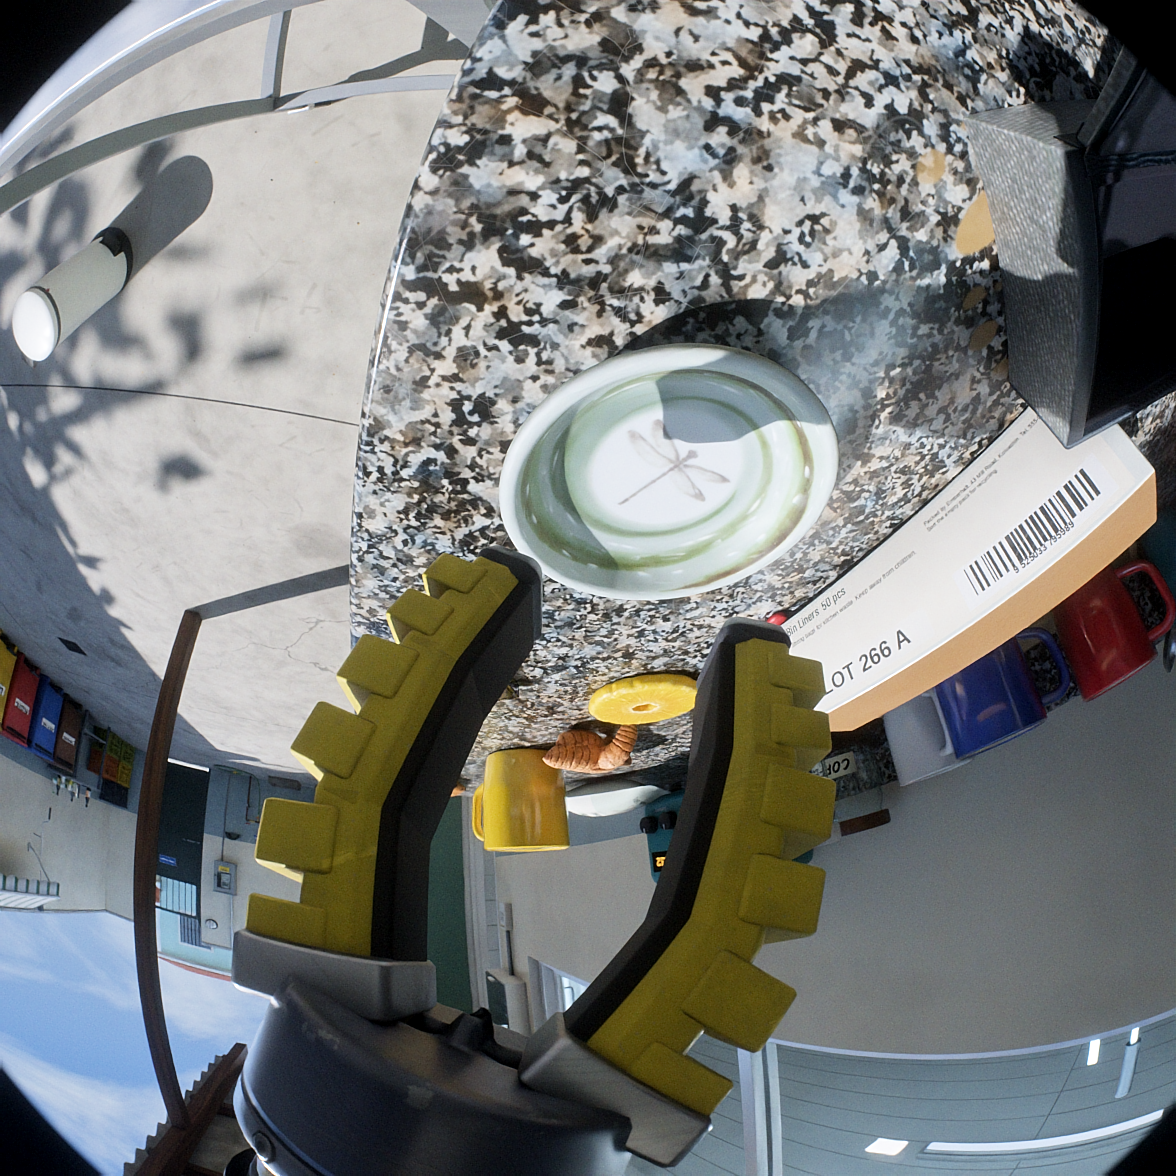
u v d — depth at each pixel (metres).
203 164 0.358
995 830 0.326
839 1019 0.393
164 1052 0.540
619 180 0.070
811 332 0.103
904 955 0.362
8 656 1.436
